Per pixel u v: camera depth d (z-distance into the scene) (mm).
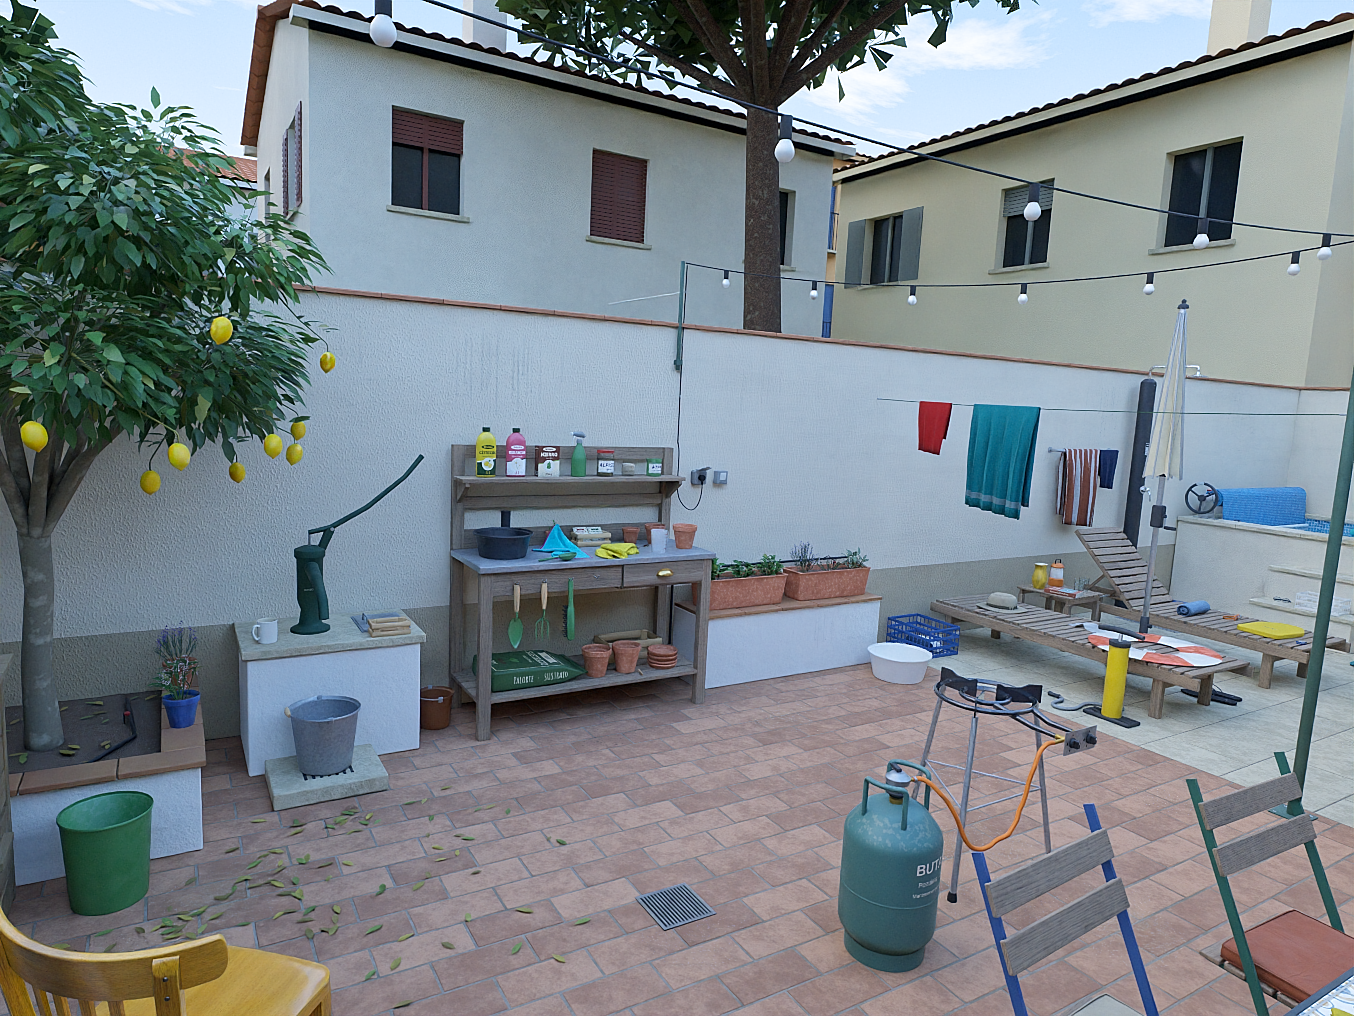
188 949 1334
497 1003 2334
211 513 3821
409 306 4138
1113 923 2839
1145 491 7264
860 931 2540
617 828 3316
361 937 2585
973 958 2624
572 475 4567
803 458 5539
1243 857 1939
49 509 3028
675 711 4590
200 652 3875
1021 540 6813
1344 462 3480
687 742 4182
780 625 5190
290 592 4039
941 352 6022
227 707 3965
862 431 5772
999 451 4931
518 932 2646
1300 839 2057
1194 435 7917
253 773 3593
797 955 2600
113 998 1330
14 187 2301
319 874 2906
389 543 4246
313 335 3936
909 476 6062
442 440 4312
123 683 3734
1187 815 3650
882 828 2510
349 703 3662
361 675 3770
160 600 3764
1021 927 2794
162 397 2611
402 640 3823
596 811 3443
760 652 5138
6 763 2623
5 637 3493
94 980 1318
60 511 3052
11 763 3015
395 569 4279
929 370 6019
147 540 3707
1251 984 1854
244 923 2618
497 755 3933
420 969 2456
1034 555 6926
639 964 2527
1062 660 5900
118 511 3637
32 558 3040
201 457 3770
